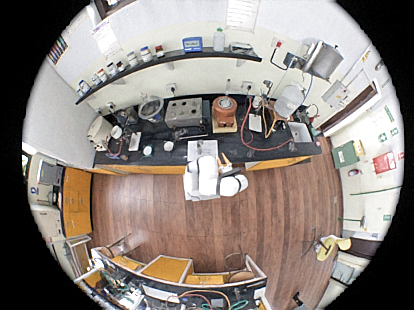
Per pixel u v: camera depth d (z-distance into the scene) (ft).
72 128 1.493
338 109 2.813
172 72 2.290
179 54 1.505
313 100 2.986
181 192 5.168
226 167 2.134
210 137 3.011
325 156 5.999
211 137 3.011
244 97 3.356
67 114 1.173
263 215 4.728
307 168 5.649
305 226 4.172
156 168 3.574
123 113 2.544
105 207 4.299
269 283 2.671
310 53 1.055
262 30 1.170
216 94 3.227
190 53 1.420
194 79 2.647
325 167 5.642
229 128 2.881
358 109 2.523
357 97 2.271
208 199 5.085
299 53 1.433
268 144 2.976
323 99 2.569
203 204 4.986
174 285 1.458
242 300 1.132
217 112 2.619
